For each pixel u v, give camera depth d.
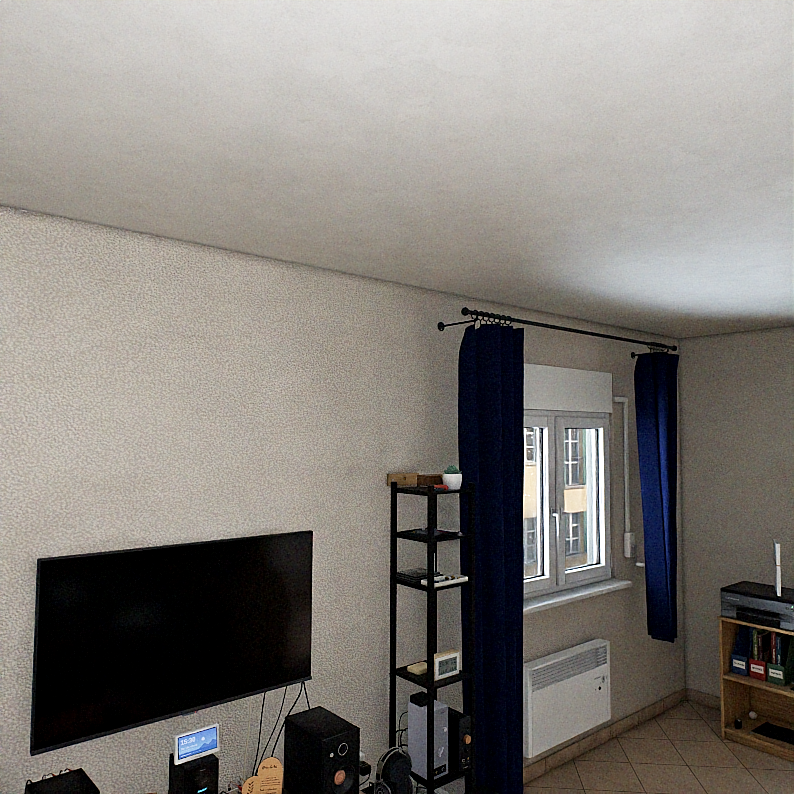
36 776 2.015
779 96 1.348
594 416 4.014
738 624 4.120
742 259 2.592
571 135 1.529
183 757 2.112
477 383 3.024
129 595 2.097
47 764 2.035
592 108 1.402
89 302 2.173
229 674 2.301
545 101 1.373
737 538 4.337
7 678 1.977
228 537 2.449
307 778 2.277
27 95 1.360
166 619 2.169
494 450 2.935
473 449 2.970
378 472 2.915
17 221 2.048
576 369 3.903
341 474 2.787
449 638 3.146
